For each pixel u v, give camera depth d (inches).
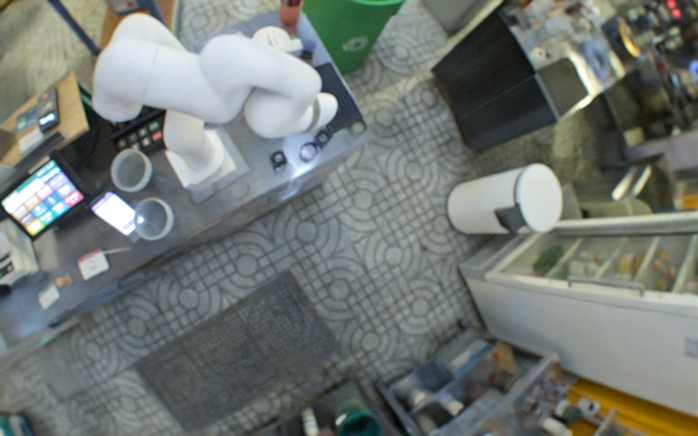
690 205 65.87
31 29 52.99
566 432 37.95
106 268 27.66
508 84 57.05
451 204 76.32
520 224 52.53
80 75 58.05
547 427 41.96
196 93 12.96
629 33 52.65
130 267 28.50
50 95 21.21
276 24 34.55
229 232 60.42
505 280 58.84
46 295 25.11
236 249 65.53
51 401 48.34
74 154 27.49
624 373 34.05
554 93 49.75
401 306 73.48
